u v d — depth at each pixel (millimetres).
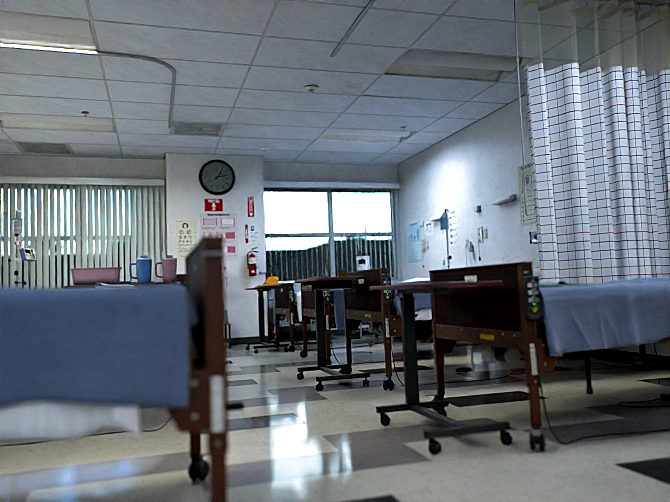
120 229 8393
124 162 8531
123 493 2223
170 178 8302
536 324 2689
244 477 2342
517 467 2337
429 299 4298
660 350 4771
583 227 3975
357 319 4747
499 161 6882
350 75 5586
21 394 1366
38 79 5420
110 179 8341
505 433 2667
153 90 5795
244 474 2380
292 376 5036
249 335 8436
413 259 9184
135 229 8419
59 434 1384
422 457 2514
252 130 7337
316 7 4230
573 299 2667
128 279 8351
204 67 5258
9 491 2322
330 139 7971
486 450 2586
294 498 2083
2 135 7183
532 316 2575
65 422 1392
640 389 3888
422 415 3323
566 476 2215
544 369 2601
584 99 4222
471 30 4723
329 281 4530
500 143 6857
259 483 2261
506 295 2745
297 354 6763
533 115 4037
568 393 3825
